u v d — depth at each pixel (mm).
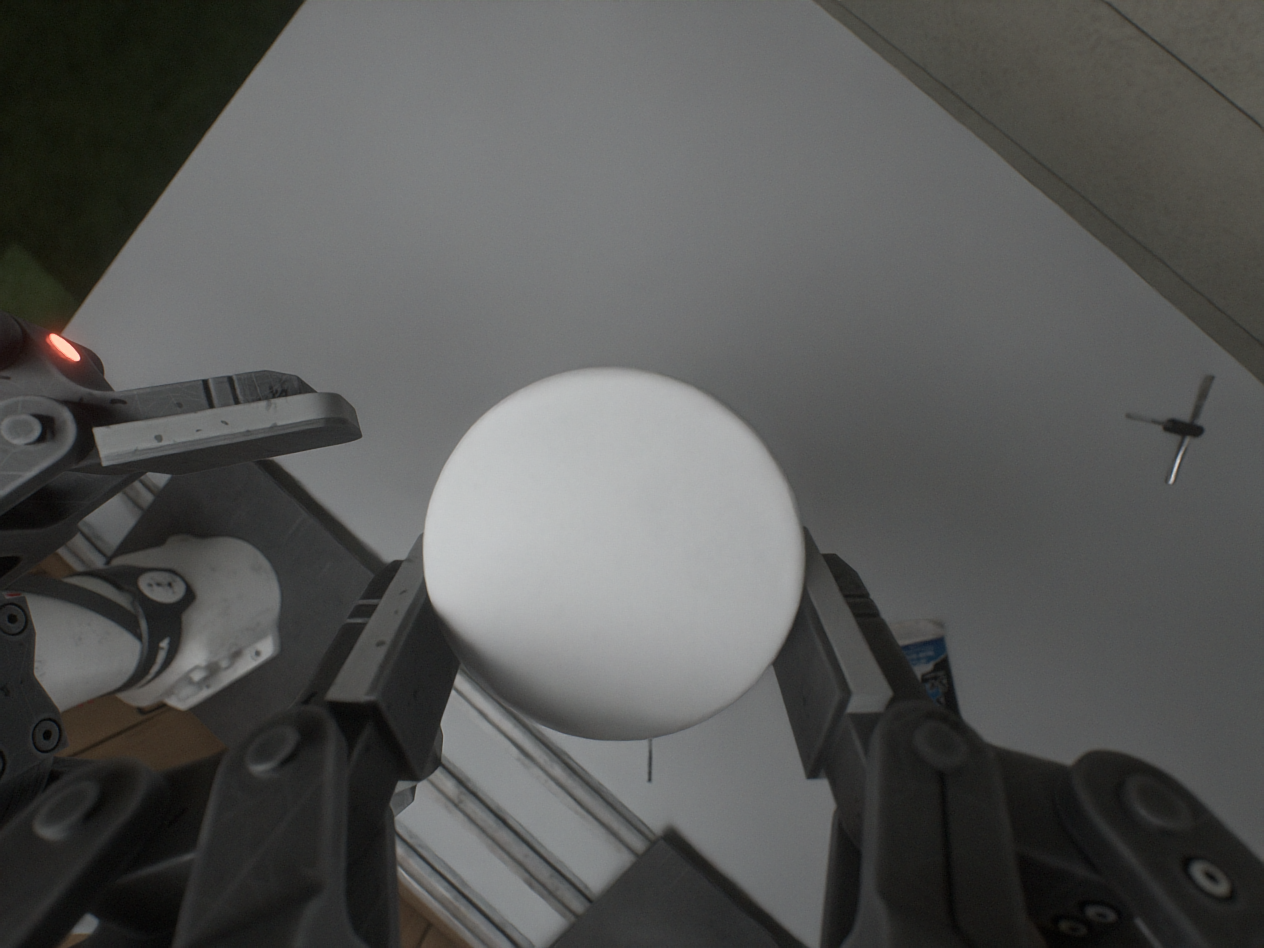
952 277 521
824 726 64
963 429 526
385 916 56
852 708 60
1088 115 494
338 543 548
